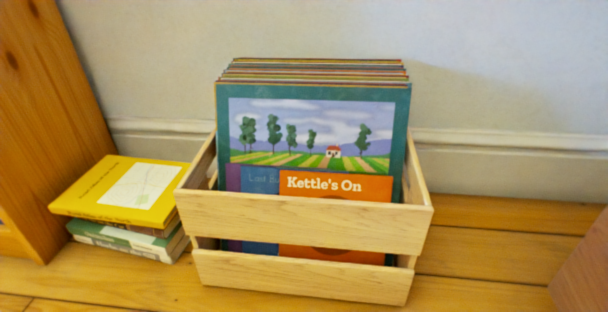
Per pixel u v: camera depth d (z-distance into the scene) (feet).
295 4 1.952
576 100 2.051
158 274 2.026
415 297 1.843
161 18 2.113
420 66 2.062
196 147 2.612
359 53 2.068
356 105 1.701
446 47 1.975
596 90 1.999
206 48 2.188
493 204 2.416
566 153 2.215
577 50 1.886
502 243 2.127
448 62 2.025
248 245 1.963
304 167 1.820
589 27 1.811
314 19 1.987
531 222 2.262
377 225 1.443
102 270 2.065
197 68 2.282
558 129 2.177
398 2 1.870
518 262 2.006
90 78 2.450
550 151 2.223
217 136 1.854
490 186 2.439
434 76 2.087
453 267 1.993
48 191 2.089
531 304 1.786
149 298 1.896
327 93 1.706
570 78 1.980
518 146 2.220
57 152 2.140
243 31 2.088
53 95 2.085
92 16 2.168
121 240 2.060
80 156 2.335
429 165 2.406
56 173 2.141
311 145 1.789
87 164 2.406
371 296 1.758
